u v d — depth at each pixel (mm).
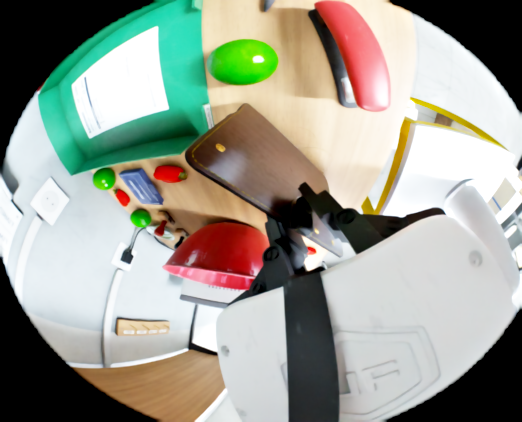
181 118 157
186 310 643
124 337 223
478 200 144
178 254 259
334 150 194
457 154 139
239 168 82
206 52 85
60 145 107
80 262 193
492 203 280
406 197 246
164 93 122
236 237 293
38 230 83
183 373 240
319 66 101
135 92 109
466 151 125
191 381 198
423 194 232
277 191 101
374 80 71
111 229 316
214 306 468
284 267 69
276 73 114
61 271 126
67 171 159
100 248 269
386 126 148
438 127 126
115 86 88
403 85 93
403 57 58
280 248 79
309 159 211
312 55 90
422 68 284
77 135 135
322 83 119
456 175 173
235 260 246
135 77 89
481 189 174
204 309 840
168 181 234
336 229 74
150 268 466
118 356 141
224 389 193
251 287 74
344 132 169
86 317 137
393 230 56
